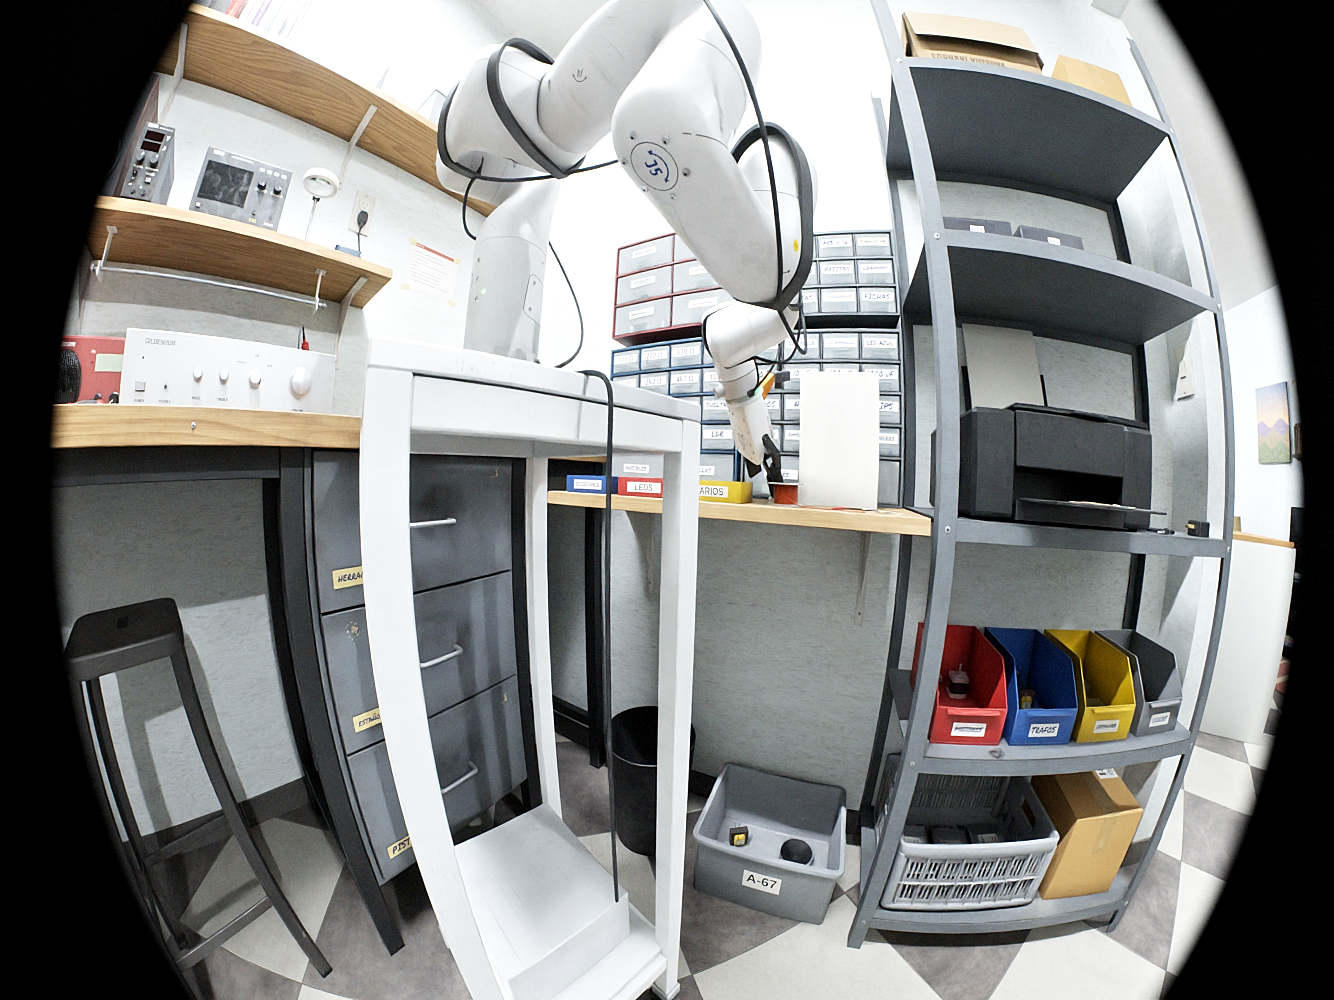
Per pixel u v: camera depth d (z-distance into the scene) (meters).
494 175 0.342
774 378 0.662
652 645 1.116
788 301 0.304
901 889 0.516
